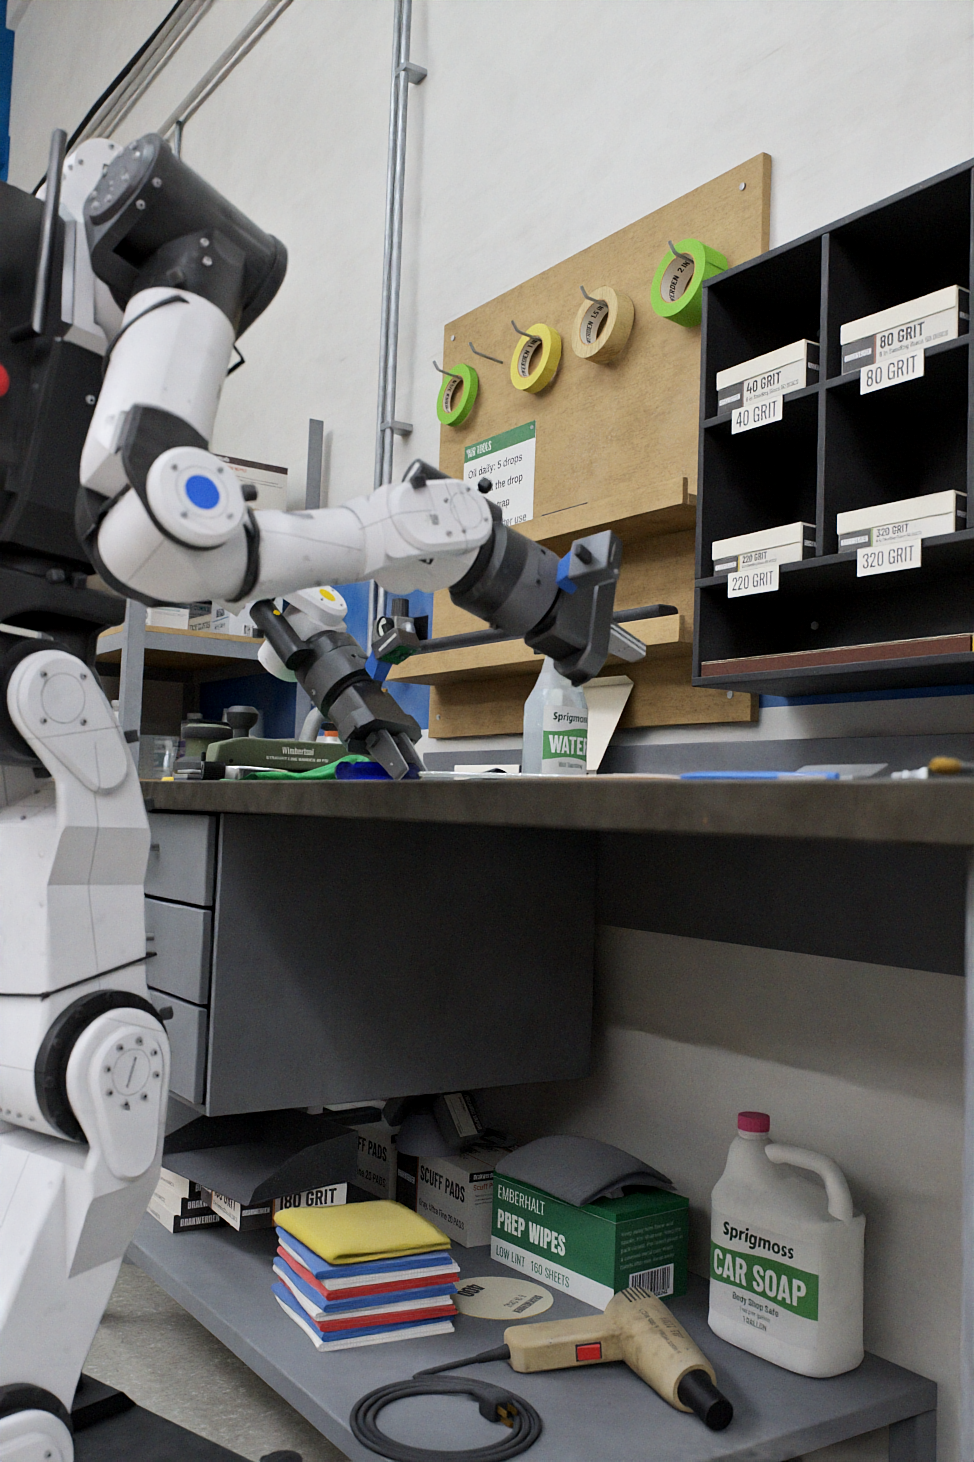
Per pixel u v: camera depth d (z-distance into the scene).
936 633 1.662
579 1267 1.765
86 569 1.277
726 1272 1.633
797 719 1.857
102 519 1.052
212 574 1.001
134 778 1.235
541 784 1.079
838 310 1.628
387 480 2.806
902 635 1.705
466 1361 1.512
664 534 2.080
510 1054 1.989
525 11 2.568
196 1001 1.737
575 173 2.393
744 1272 1.610
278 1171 1.799
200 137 4.056
